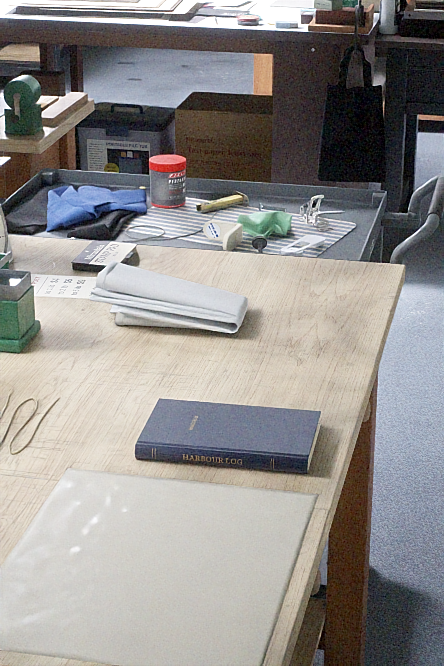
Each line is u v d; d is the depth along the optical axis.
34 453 1.946
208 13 5.125
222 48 5.058
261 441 1.933
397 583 3.317
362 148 4.949
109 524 1.776
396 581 3.324
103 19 5.050
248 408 2.025
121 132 5.736
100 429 2.013
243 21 4.956
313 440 1.973
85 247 2.702
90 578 1.665
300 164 5.087
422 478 3.775
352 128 4.928
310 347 2.279
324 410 2.072
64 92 5.750
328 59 4.936
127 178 3.249
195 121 5.655
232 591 1.641
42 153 3.591
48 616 1.594
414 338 4.627
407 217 3.103
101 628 1.573
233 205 3.115
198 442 1.929
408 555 3.428
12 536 1.749
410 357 4.490
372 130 4.927
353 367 2.210
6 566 1.687
